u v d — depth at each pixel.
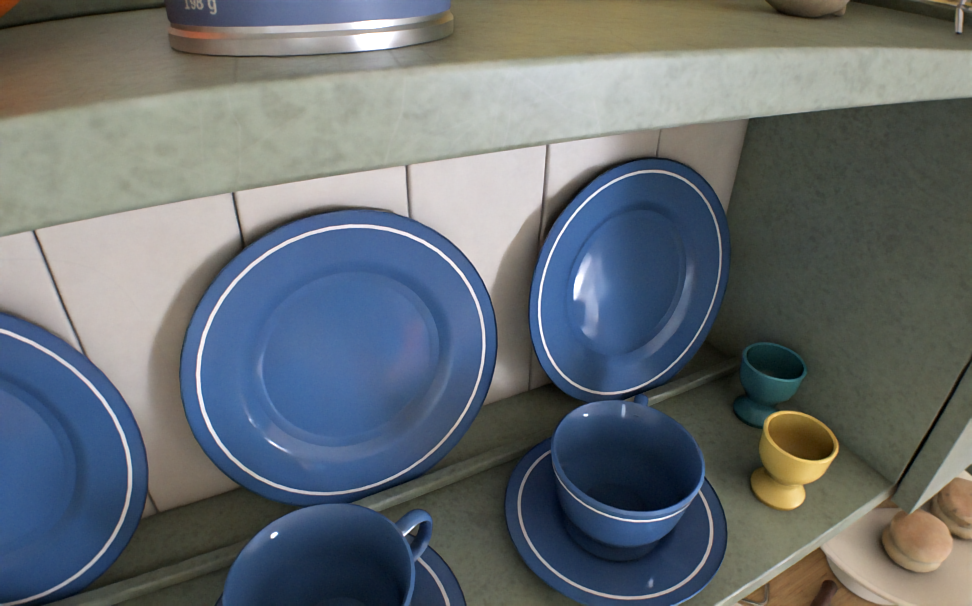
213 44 0.106
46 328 0.287
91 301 0.292
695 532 0.362
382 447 0.394
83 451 0.304
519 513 0.371
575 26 0.149
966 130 0.315
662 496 0.373
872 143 0.371
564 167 0.396
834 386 0.443
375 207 0.345
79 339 0.299
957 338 0.349
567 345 0.441
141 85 0.087
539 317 0.416
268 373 0.347
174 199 0.091
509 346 0.459
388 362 0.382
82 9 0.182
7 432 0.286
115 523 0.319
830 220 0.414
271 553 0.298
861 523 0.642
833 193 0.406
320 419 0.372
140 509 0.323
